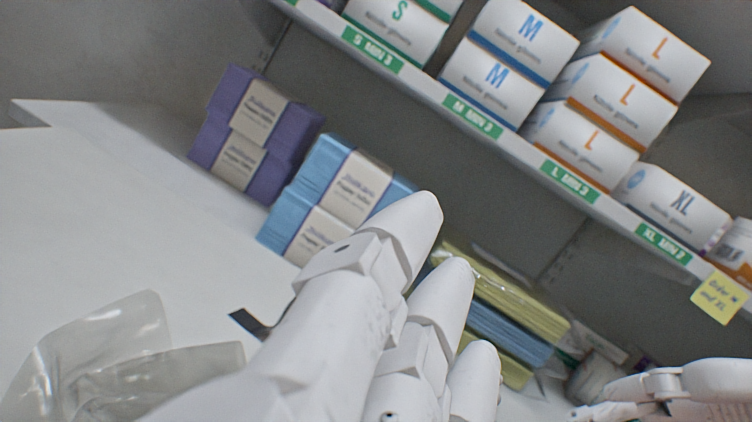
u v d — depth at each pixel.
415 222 0.090
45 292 0.319
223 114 0.788
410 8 0.595
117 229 0.433
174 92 1.009
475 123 0.595
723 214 0.626
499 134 0.596
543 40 0.588
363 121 0.999
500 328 0.718
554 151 0.613
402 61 0.584
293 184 0.674
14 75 1.021
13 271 0.318
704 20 0.659
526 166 0.675
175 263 0.439
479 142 0.932
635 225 0.610
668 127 0.953
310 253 0.678
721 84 0.806
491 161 1.001
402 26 0.600
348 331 0.054
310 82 0.988
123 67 1.004
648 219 0.632
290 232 0.677
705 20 0.657
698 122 0.870
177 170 0.741
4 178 0.402
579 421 0.286
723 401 0.230
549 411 0.758
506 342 0.719
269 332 0.429
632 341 1.067
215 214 0.680
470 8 0.940
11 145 0.454
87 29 0.992
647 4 0.712
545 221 1.021
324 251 0.079
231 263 0.500
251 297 0.464
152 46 0.991
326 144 0.656
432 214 0.100
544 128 0.608
